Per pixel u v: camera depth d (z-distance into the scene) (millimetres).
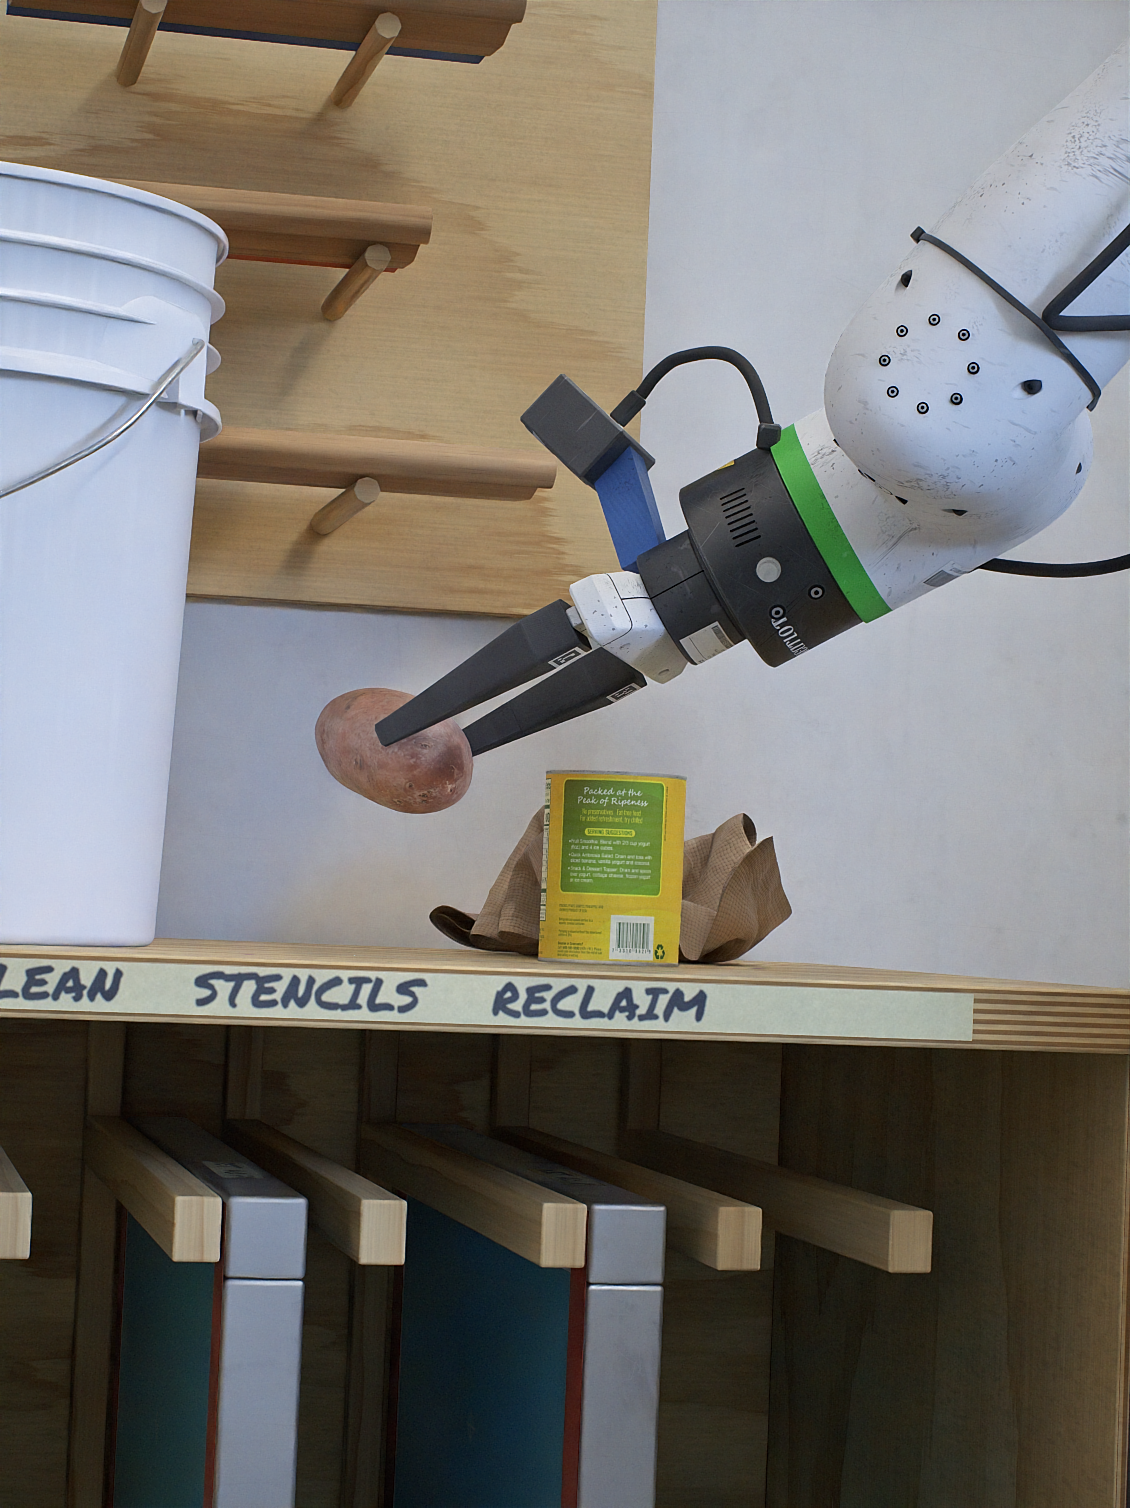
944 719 2114
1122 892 2139
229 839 2000
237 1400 1419
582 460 1523
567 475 2043
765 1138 2031
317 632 2018
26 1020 1925
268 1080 1958
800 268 2104
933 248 1346
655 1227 1467
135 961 1371
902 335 1333
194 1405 1505
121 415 1504
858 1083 1886
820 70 2113
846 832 2095
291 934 2006
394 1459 1911
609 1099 2008
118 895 1521
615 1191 1528
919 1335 1759
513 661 1487
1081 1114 1549
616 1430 1459
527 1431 1566
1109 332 1333
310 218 1816
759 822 2081
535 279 2043
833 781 2095
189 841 1994
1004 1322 1635
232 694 2004
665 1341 2010
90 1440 1899
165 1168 1551
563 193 2050
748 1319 2023
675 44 2091
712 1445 2014
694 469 2081
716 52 2097
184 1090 1946
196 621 2001
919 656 2112
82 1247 1903
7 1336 1915
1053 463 1401
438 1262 1812
